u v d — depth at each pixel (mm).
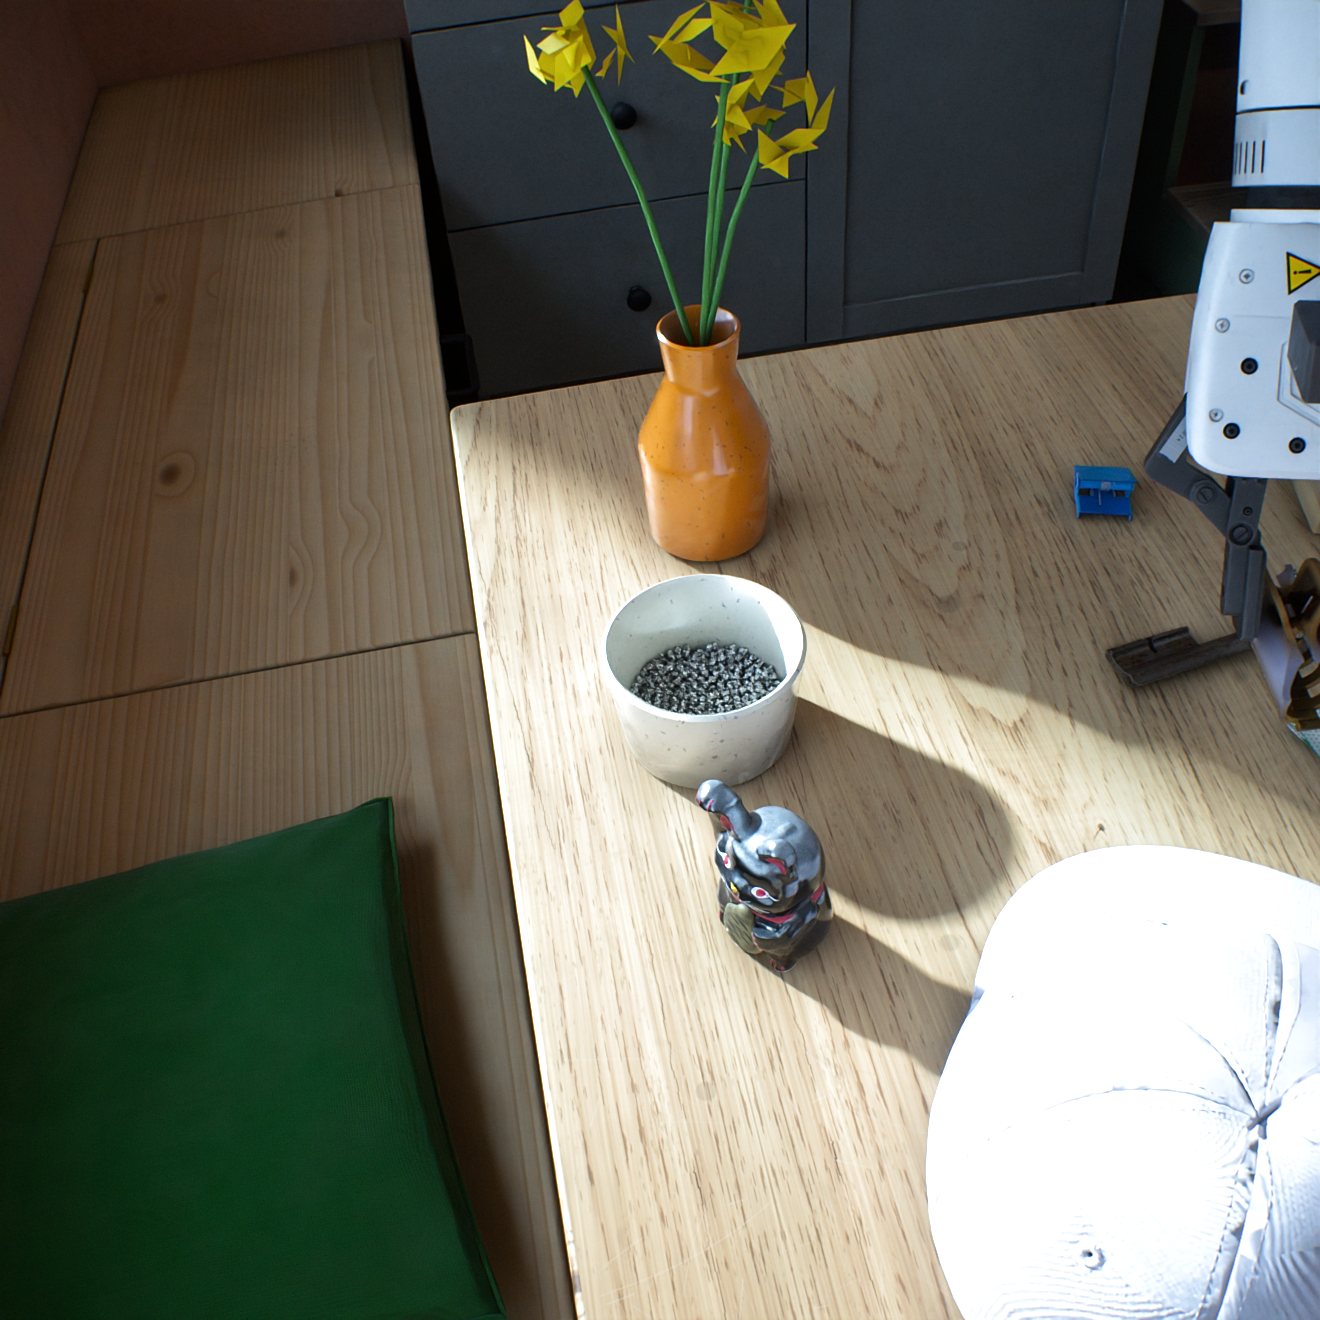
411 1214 719
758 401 809
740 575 707
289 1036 776
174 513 1235
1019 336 840
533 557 727
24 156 1559
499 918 917
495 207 1760
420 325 1421
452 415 820
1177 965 417
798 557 714
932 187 1863
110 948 820
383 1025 795
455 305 2279
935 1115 459
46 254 1592
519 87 1649
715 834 537
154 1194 708
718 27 483
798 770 618
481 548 735
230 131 1791
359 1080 764
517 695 660
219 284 1511
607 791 617
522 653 679
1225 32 2207
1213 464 527
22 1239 696
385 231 1565
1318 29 460
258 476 1263
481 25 1585
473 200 1747
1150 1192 376
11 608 1162
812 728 634
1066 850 579
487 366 1935
